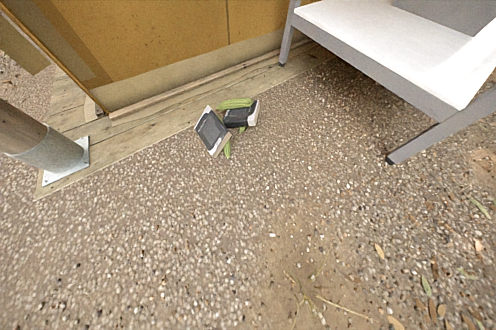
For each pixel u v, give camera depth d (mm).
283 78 768
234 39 703
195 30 585
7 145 360
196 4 533
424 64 428
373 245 408
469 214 455
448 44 495
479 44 503
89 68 484
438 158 554
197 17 560
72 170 480
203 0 537
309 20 579
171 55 595
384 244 404
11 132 354
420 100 402
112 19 444
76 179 471
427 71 410
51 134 425
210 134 511
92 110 615
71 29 413
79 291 342
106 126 579
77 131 563
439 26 568
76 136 551
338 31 518
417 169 527
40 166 429
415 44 488
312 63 847
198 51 644
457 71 415
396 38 505
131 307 331
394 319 334
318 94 707
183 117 614
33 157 402
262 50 832
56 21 391
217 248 391
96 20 427
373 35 511
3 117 340
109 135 558
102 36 455
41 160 417
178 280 355
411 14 621
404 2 632
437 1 563
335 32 516
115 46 486
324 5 642
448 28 561
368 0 693
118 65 523
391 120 639
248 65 795
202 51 654
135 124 588
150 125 588
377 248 403
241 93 700
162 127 585
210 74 747
